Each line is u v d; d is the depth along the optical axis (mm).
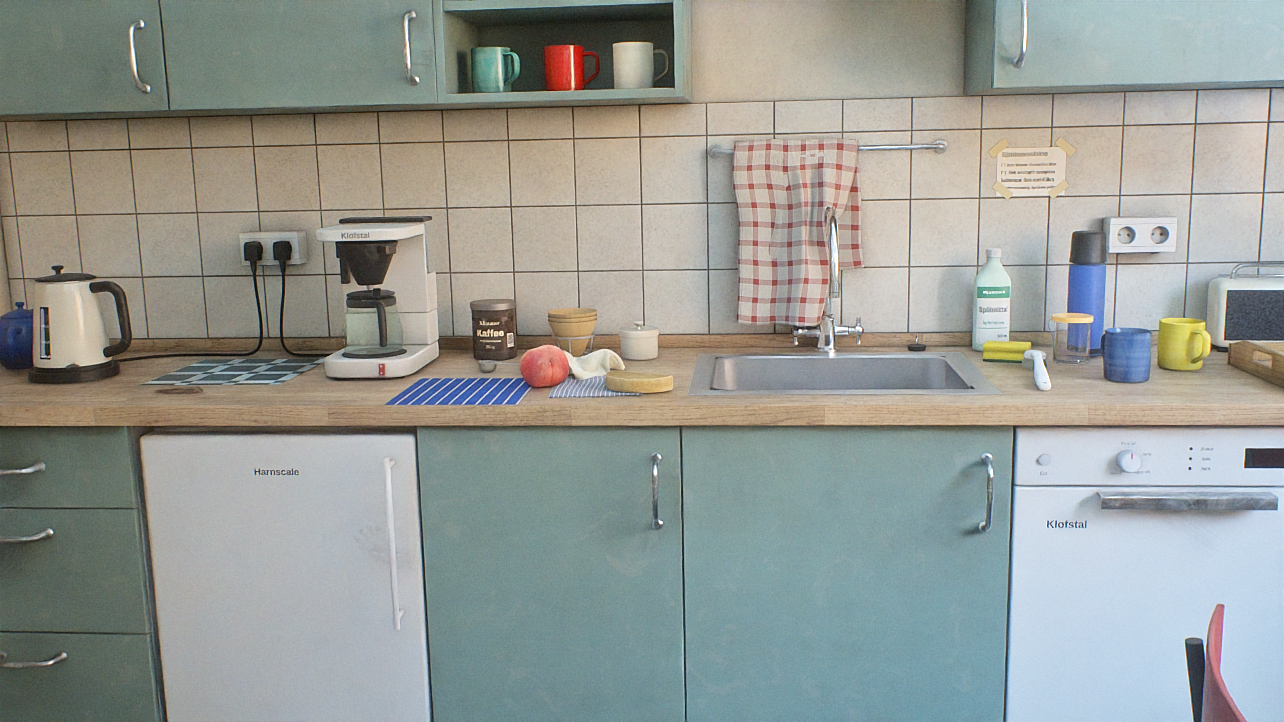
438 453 2243
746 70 2664
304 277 2834
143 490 2352
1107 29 2266
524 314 2800
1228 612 2161
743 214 2638
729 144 2686
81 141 2826
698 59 2669
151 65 2450
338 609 2319
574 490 2231
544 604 2277
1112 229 2589
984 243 2673
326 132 2767
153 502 2315
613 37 2662
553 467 2227
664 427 2193
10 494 2341
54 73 2473
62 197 2855
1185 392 2166
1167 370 2373
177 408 2249
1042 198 2644
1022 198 2648
